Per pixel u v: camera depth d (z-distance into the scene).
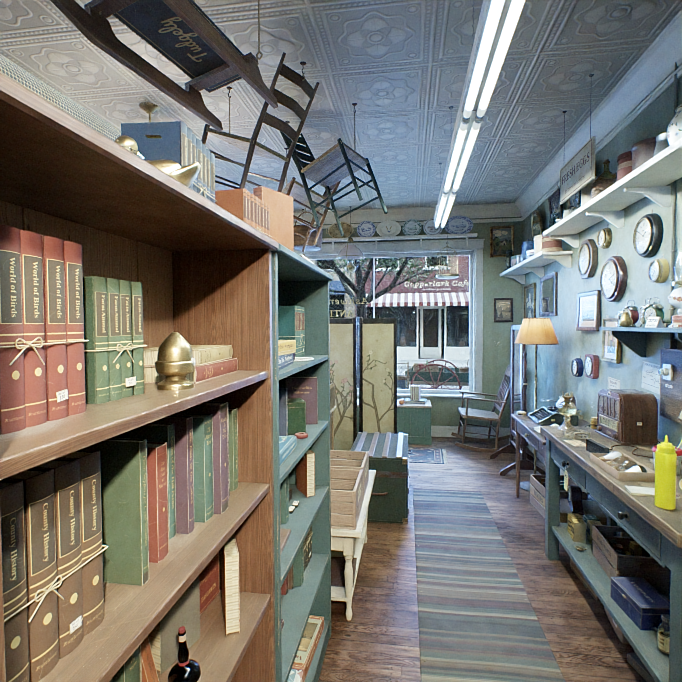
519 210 5.966
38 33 2.426
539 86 2.998
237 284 1.289
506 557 3.015
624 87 2.949
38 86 1.022
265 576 1.306
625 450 2.463
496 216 6.041
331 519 2.348
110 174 0.637
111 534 0.795
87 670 0.596
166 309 1.283
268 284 1.275
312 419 2.142
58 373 0.631
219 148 4.023
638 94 2.897
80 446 0.549
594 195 2.995
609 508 2.089
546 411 3.765
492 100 3.183
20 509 0.554
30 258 0.585
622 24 2.379
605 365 3.460
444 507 3.840
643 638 1.917
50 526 0.595
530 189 5.213
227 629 1.133
